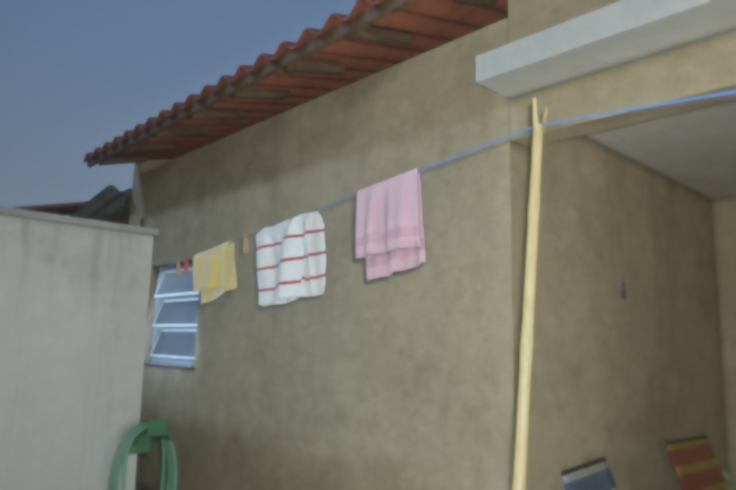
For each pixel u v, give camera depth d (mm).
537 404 2721
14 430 2312
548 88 2667
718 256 4534
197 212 4835
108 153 5176
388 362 3149
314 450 3476
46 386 2405
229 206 4491
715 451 4181
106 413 2552
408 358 3054
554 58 2402
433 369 2931
